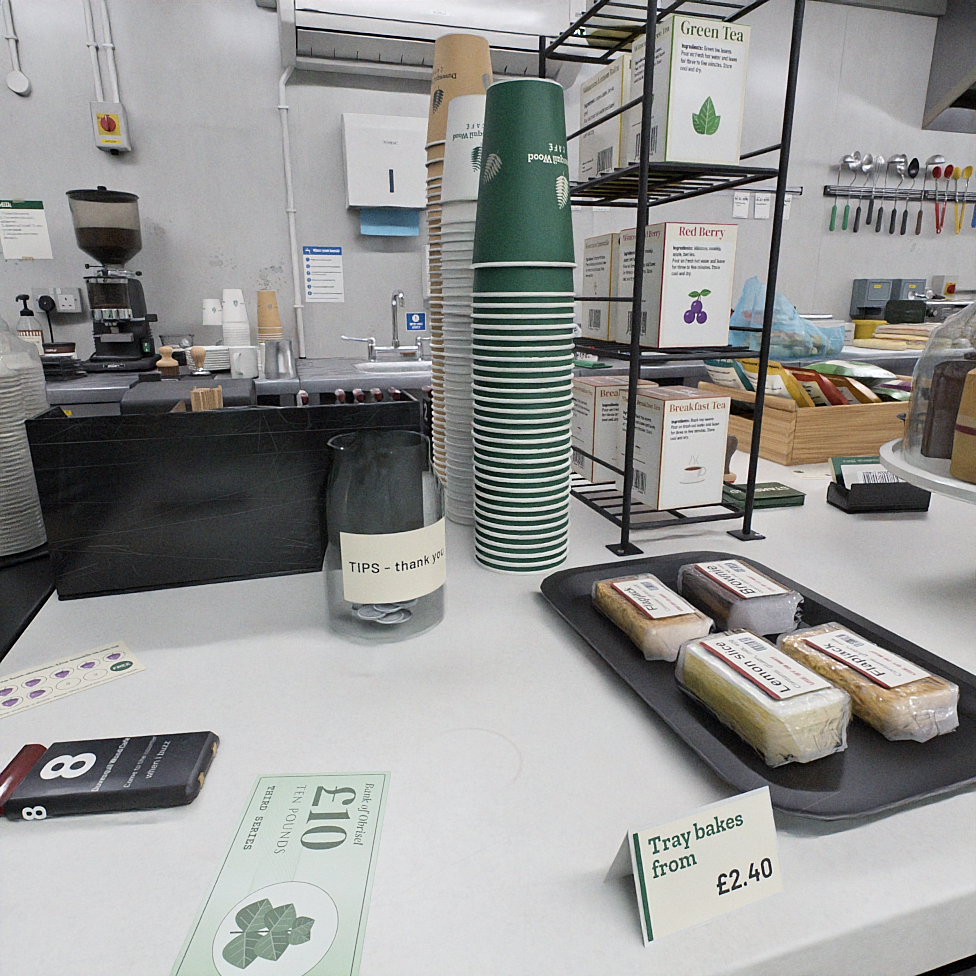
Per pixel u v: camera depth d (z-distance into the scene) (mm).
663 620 465
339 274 2700
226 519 578
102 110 2291
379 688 432
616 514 677
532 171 523
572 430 833
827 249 3319
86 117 2339
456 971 251
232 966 253
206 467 563
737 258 3191
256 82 2456
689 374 2394
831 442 996
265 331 2534
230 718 402
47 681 441
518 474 581
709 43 580
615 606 496
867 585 581
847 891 284
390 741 381
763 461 1013
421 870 295
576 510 787
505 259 537
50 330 2421
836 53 3072
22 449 654
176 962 254
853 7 3040
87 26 2259
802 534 705
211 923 270
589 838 312
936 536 698
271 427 570
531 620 521
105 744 360
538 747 375
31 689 432
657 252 629
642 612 479
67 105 2315
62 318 2469
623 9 681
